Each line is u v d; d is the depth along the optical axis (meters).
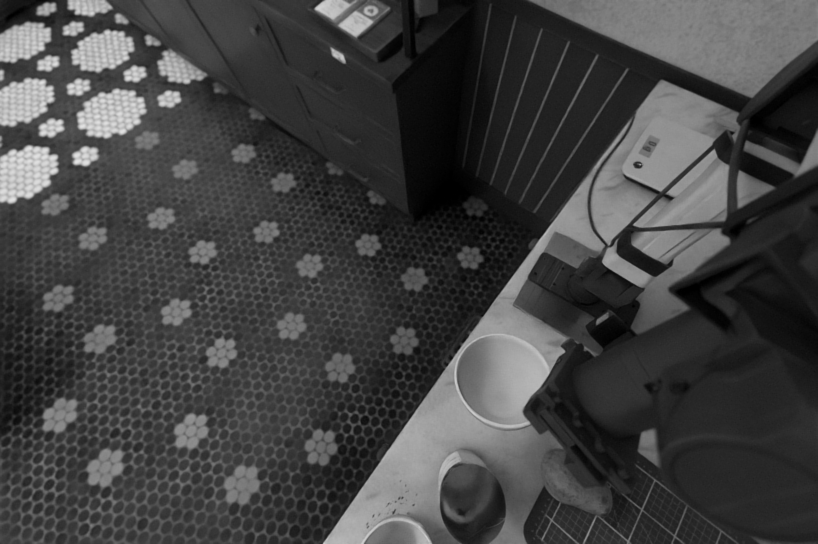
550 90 1.015
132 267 1.588
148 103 1.941
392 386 1.388
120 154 1.817
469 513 0.478
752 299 0.184
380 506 0.502
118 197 1.723
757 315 0.168
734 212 0.211
